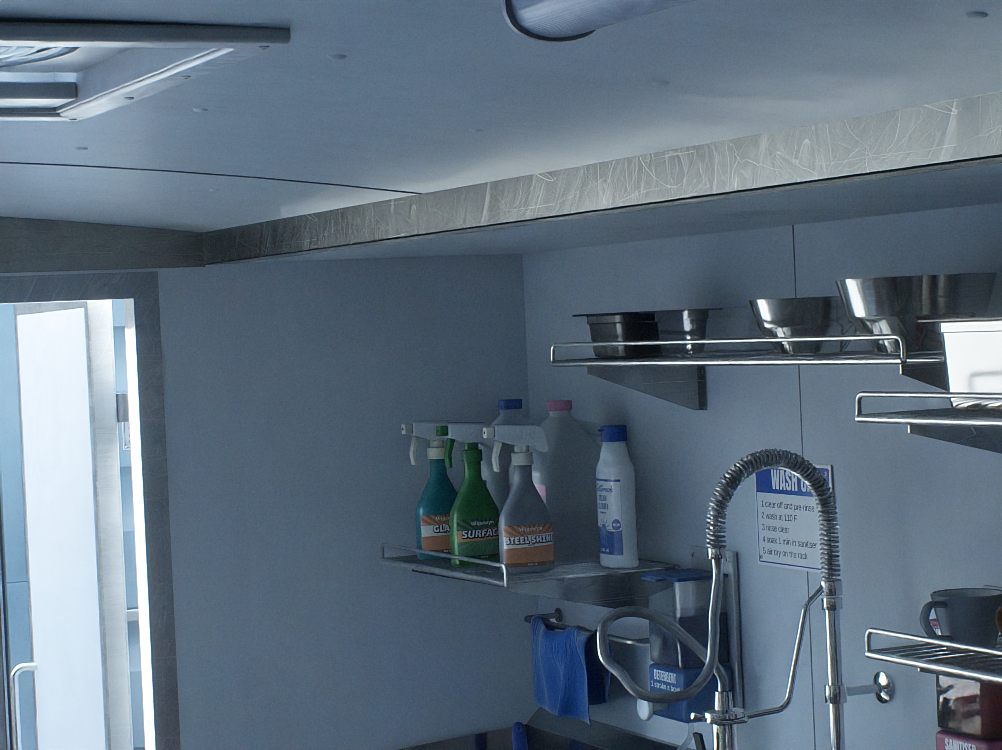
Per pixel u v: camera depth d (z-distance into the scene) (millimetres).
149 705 3726
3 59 1872
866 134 2041
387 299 3882
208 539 3749
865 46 1694
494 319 3966
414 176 2742
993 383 2454
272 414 3795
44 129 2343
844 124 2071
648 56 1777
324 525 3834
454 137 2350
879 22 1592
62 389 4124
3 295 3605
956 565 2907
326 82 1963
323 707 3833
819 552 3182
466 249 3631
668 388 3427
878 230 3025
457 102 2081
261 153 2564
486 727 3959
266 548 3791
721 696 2946
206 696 3747
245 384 3776
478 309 3953
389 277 3883
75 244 3654
